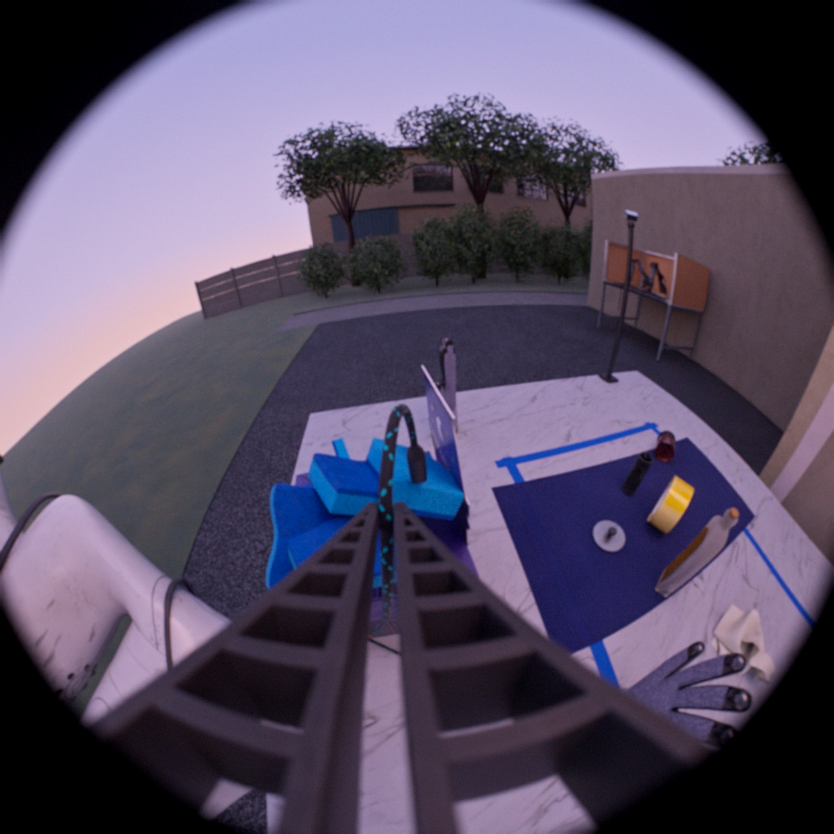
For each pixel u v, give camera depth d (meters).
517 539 0.435
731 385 2.017
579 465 0.561
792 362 0.942
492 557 0.416
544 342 3.189
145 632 0.068
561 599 0.331
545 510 0.476
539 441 0.644
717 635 0.157
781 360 1.103
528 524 0.457
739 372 1.840
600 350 2.941
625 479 0.474
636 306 3.673
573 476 0.535
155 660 0.060
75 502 0.079
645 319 3.539
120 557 0.084
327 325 4.661
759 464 1.038
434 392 0.236
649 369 2.475
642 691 0.121
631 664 0.206
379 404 0.848
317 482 0.236
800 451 0.254
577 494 0.494
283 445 1.878
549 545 0.414
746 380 1.733
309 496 0.242
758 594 0.159
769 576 0.165
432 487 0.208
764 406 1.459
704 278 1.952
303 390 2.577
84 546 0.067
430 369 2.706
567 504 0.479
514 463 0.592
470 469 0.592
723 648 0.131
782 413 1.166
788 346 0.962
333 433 0.742
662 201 2.175
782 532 0.207
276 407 2.352
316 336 4.137
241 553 1.150
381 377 2.645
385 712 0.223
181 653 0.072
